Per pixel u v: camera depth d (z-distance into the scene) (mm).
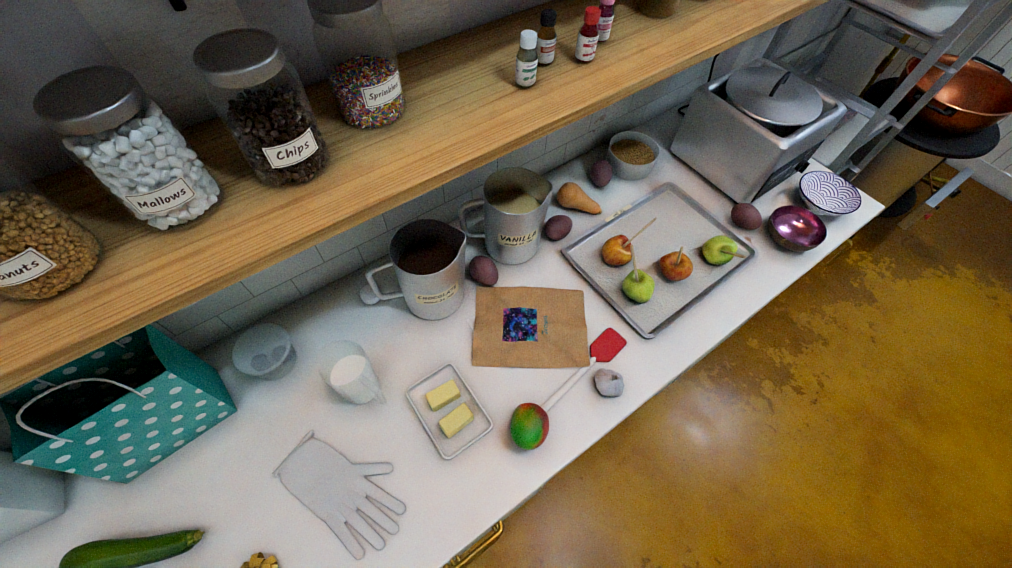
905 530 1556
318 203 533
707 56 757
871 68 2426
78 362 677
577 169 1225
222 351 911
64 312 447
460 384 879
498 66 696
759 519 1564
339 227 531
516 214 883
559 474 1628
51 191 534
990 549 1531
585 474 1630
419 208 1004
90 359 687
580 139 1197
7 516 676
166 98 566
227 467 792
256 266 497
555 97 657
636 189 1189
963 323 2015
